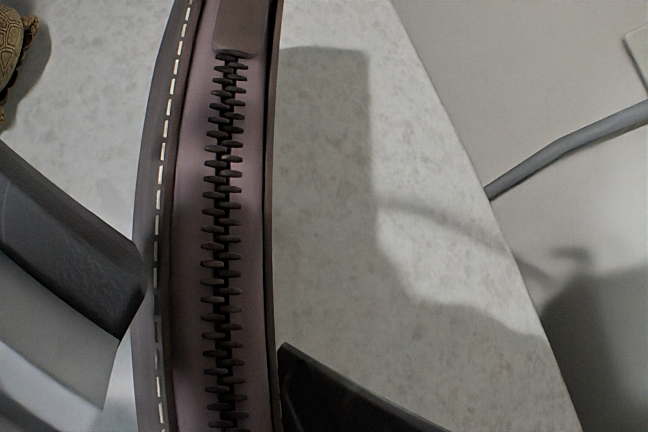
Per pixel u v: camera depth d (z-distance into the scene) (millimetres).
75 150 134
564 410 251
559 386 253
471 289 228
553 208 317
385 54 230
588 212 298
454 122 350
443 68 337
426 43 338
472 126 340
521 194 332
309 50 203
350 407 64
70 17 136
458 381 212
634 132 254
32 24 119
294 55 198
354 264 194
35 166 123
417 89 237
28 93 123
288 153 187
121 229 141
